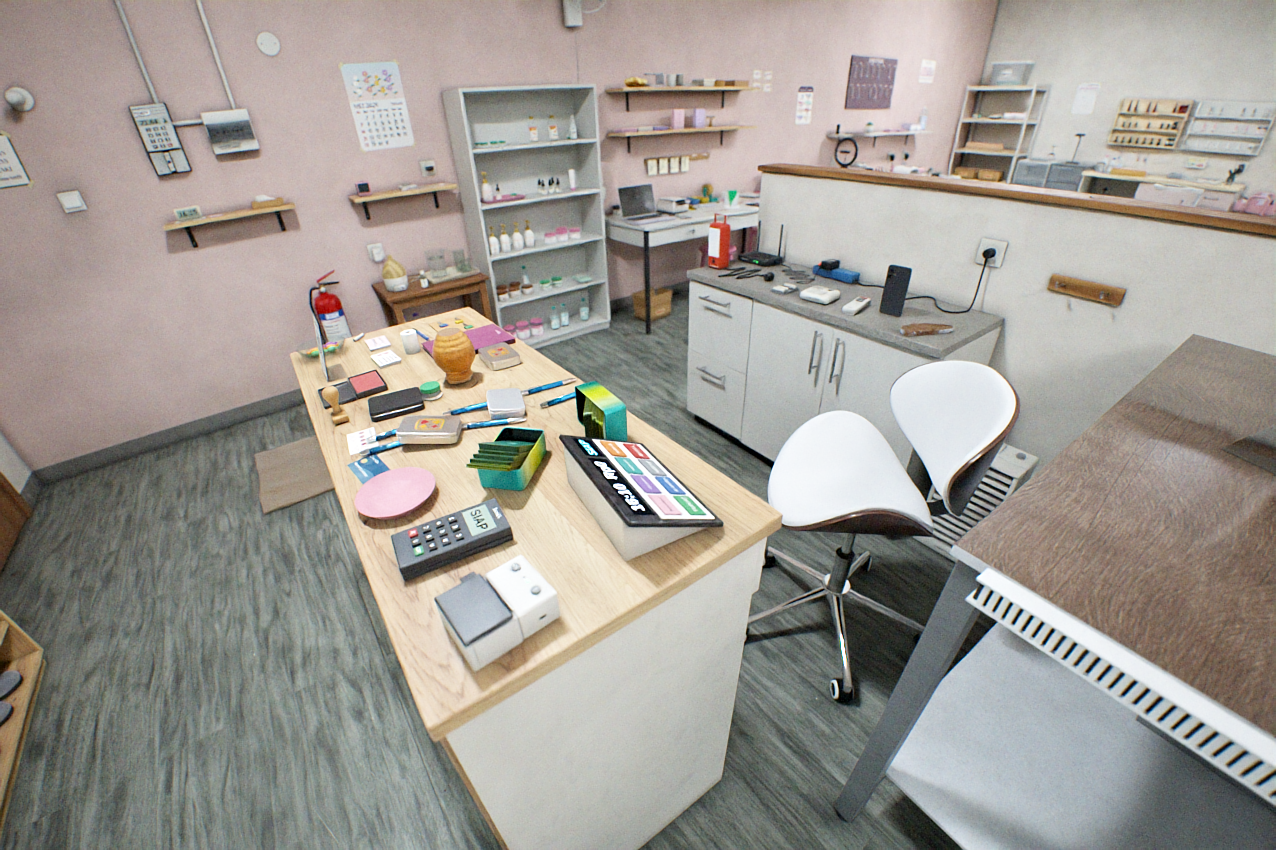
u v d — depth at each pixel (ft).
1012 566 2.094
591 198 11.397
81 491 7.945
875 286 6.511
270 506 7.378
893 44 15.440
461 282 9.641
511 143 9.972
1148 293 4.394
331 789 4.150
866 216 6.388
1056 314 5.076
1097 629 1.810
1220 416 2.984
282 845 3.787
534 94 10.127
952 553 2.242
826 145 15.704
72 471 8.302
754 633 5.327
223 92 7.412
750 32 12.353
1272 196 13.878
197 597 5.978
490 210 10.692
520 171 10.684
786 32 12.960
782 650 5.140
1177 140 15.234
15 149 6.318
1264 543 2.094
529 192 11.002
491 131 9.985
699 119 12.257
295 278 9.168
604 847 3.296
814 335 5.893
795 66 13.634
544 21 9.625
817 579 5.255
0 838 3.731
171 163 7.262
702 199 13.196
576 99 10.503
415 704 4.800
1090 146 17.160
